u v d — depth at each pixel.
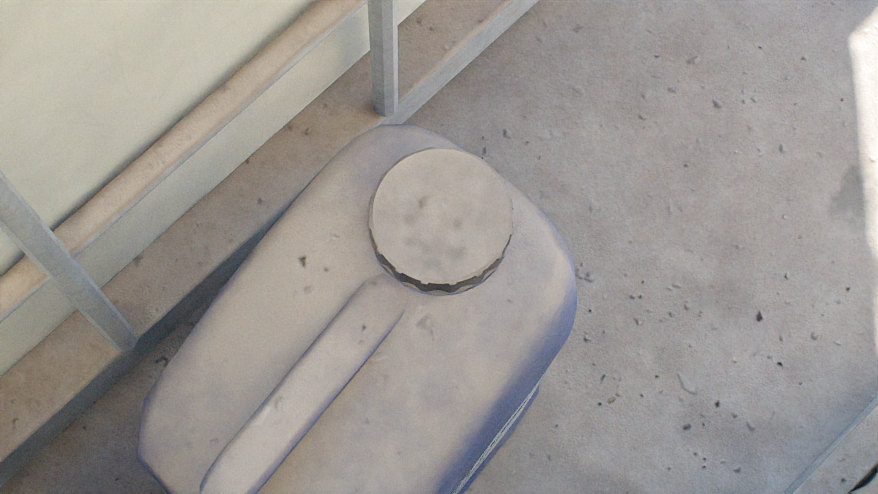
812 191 1.138
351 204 0.781
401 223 0.748
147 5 0.658
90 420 1.079
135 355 0.969
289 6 0.782
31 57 0.615
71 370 0.937
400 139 0.793
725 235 1.127
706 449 1.088
